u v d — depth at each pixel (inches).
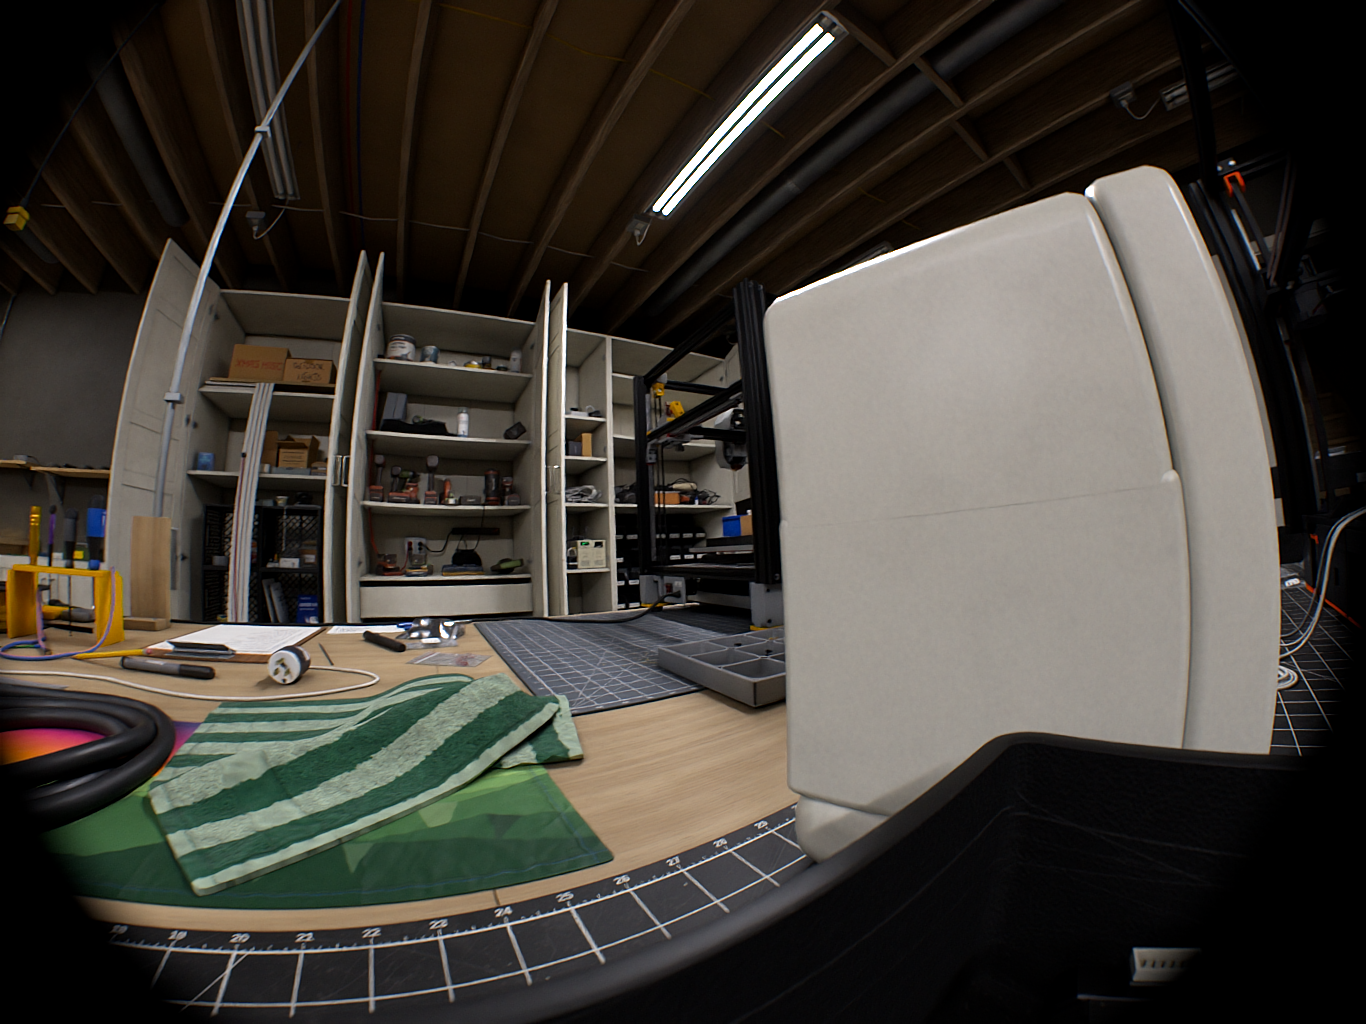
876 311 5.81
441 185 84.21
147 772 5.80
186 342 24.83
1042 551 4.16
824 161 72.93
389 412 97.50
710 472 143.71
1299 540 20.37
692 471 152.77
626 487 131.94
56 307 61.02
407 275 114.14
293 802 6.85
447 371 100.98
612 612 41.91
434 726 10.20
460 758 9.71
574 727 13.19
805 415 6.56
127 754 5.70
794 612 6.44
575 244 111.32
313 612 83.14
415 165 76.72
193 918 3.12
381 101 59.73
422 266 112.39
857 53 54.80
